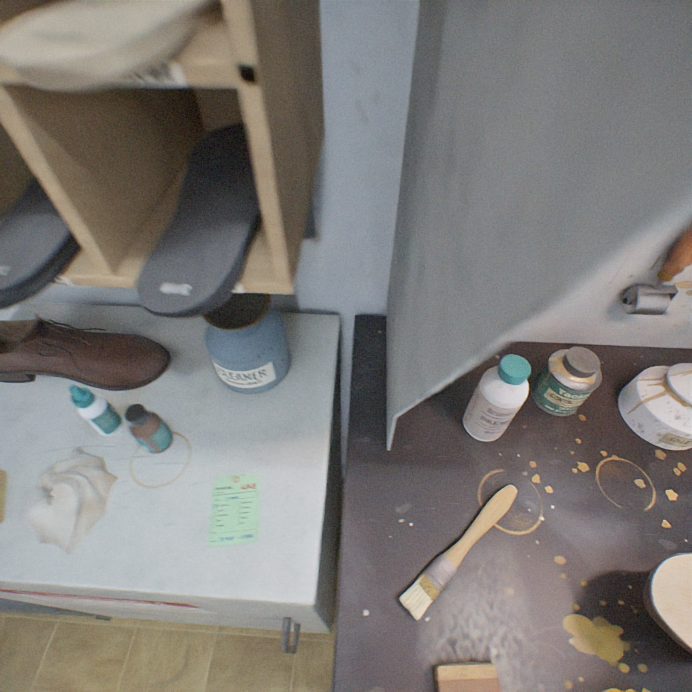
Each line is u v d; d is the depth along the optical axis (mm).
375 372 648
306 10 327
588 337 669
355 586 461
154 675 1101
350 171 540
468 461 555
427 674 412
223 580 465
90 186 285
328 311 763
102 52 164
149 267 303
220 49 207
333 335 696
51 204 348
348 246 639
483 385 503
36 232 323
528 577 467
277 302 751
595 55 77
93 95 284
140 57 174
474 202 160
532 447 567
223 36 221
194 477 541
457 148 196
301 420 594
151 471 546
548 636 431
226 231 331
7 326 624
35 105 235
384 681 408
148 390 627
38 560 477
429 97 299
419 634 433
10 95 218
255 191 369
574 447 567
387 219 596
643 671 412
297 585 462
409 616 443
